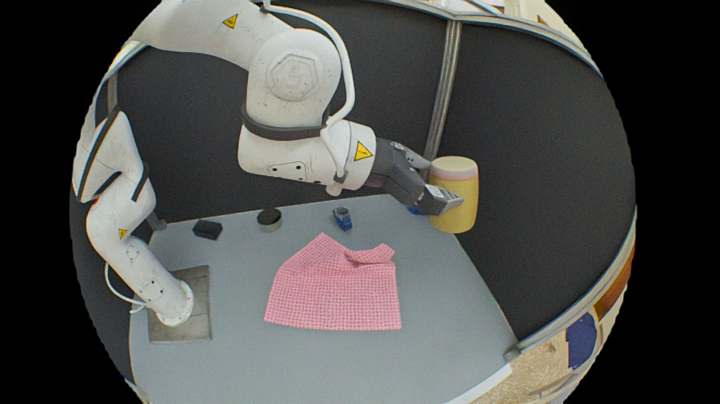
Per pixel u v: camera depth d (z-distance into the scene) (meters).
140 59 0.206
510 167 0.368
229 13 0.122
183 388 0.221
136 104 0.285
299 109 0.151
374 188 0.697
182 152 0.434
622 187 0.101
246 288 0.438
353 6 0.322
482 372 0.304
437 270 0.507
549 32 0.130
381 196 0.715
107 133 0.123
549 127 0.249
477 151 0.458
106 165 0.139
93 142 0.097
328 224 0.607
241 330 0.362
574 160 0.211
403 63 0.444
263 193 0.599
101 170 0.131
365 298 0.445
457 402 0.264
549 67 0.194
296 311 0.410
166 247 0.484
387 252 0.538
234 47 0.167
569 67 0.145
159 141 0.385
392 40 0.397
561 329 0.207
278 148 0.176
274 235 0.564
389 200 0.702
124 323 0.245
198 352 0.300
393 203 0.692
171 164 0.440
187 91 0.342
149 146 0.378
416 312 0.423
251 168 0.189
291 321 0.392
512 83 0.299
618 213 0.117
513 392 0.699
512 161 0.359
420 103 0.531
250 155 0.176
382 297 0.448
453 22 0.349
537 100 0.256
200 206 0.558
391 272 0.494
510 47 0.260
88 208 0.184
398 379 0.314
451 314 0.416
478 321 0.397
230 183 0.544
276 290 0.442
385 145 0.234
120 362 0.123
